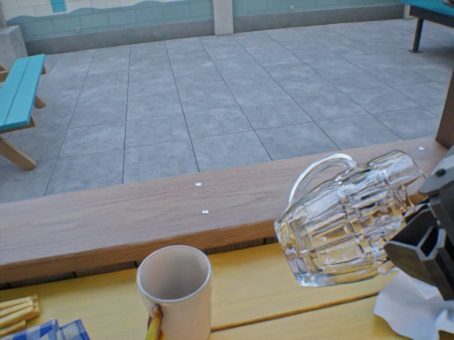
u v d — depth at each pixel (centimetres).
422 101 328.6
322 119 307.6
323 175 63.2
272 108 331.1
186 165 259.3
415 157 66.3
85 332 45.4
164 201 59.6
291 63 437.3
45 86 420.7
